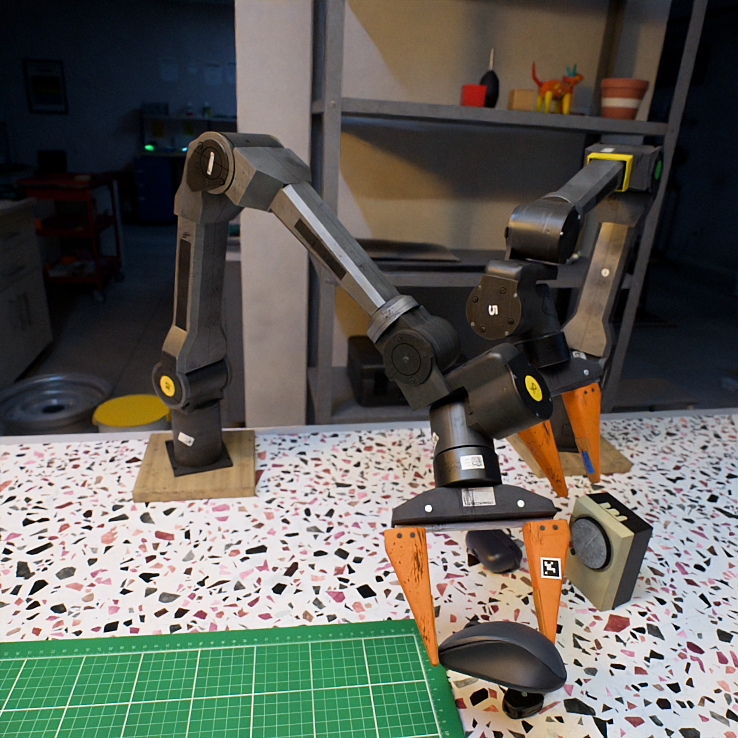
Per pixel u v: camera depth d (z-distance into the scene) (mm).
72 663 488
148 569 603
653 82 1770
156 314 3952
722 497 792
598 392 609
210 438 745
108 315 3875
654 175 722
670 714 477
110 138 7413
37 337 2945
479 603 586
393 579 612
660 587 620
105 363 3110
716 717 476
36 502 696
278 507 717
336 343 1916
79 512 684
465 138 1731
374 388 1595
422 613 437
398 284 1439
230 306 2232
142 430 2015
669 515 746
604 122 1374
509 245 582
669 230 7297
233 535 663
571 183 637
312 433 898
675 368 3545
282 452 840
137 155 6942
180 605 561
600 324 800
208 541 651
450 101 1680
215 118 7311
